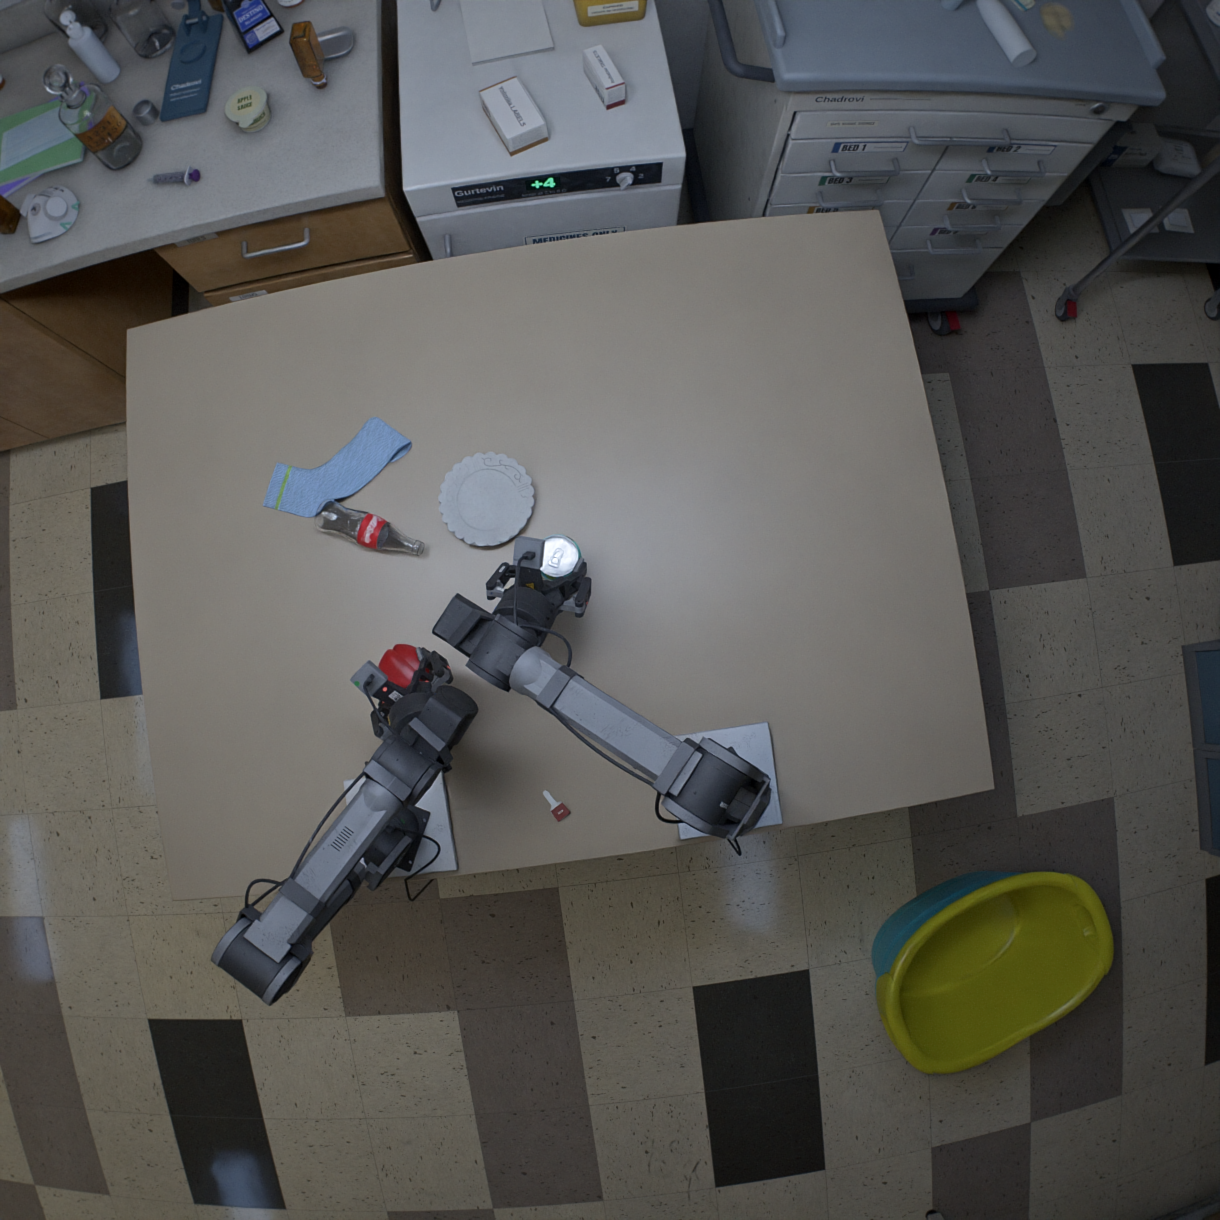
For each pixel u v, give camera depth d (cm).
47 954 196.3
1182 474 204.7
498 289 127.4
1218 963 193.7
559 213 137.5
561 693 85.2
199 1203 190.4
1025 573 202.8
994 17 101.4
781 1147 191.6
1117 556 203.0
